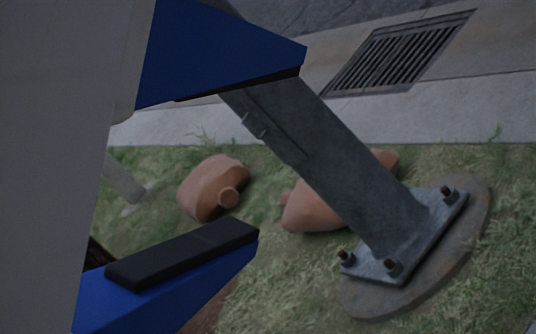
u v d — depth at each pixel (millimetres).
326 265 3076
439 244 2638
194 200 4030
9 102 89
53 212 99
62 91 94
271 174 3952
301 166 2608
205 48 135
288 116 2543
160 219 4516
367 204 2633
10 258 96
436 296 2541
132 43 117
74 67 94
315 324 2872
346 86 4093
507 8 3493
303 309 2986
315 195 3203
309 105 2563
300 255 3258
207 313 3426
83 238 105
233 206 3933
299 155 2580
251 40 146
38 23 88
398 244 2677
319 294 2982
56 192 99
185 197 4118
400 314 2596
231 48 142
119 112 119
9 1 84
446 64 3521
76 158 99
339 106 3935
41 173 96
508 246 2474
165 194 4741
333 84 4216
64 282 105
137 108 126
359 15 4592
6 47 86
